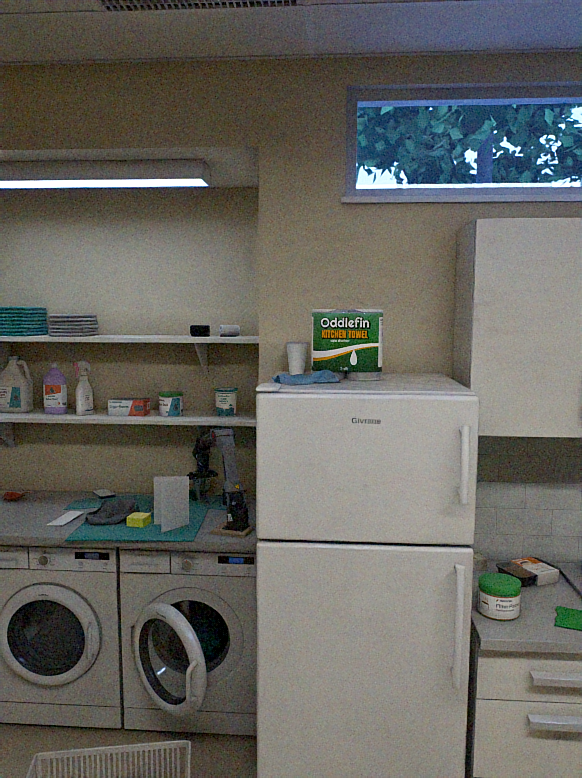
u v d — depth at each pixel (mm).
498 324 1994
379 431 1738
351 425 1742
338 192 2300
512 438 2352
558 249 1954
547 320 1982
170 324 3160
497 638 1830
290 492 1776
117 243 3130
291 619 1820
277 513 1786
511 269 1971
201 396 3192
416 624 1796
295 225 2325
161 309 3154
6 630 2740
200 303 3136
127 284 3151
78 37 2104
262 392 1772
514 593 1924
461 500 1685
